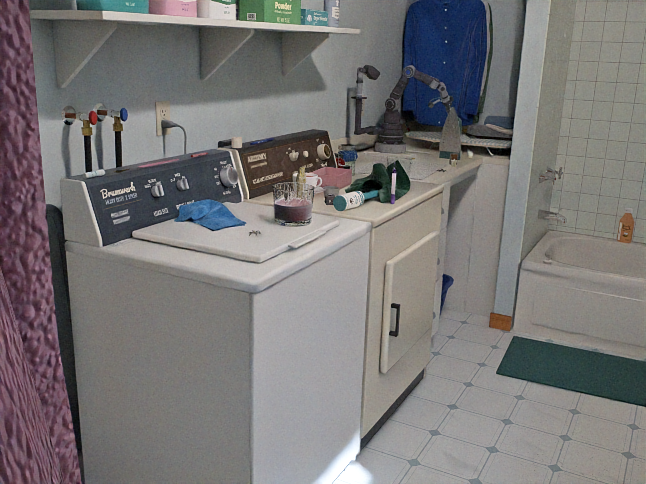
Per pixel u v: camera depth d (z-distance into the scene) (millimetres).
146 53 2187
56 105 1909
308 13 2534
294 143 2741
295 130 3101
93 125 2039
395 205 2416
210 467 1833
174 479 1913
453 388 3032
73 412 2156
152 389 1866
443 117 3978
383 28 3774
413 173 3089
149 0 1895
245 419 1730
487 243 3744
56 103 1908
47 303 156
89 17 1639
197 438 1829
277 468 1880
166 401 1851
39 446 92
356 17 3461
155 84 2246
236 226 1996
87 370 1977
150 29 2185
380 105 3908
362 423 2429
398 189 2597
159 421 1884
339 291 2058
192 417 1819
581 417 2826
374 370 2438
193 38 2377
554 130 3837
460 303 3888
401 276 2437
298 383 1911
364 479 2380
